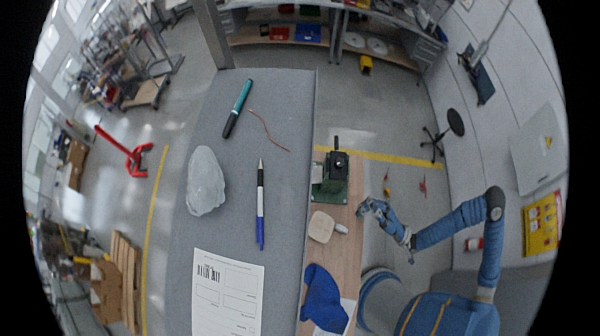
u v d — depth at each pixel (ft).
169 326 0.641
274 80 1.271
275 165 1.033
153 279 4.337
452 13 4.031
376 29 8.020
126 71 8.467
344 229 2.273
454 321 1.066
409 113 6.676
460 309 1.086
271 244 0.877
